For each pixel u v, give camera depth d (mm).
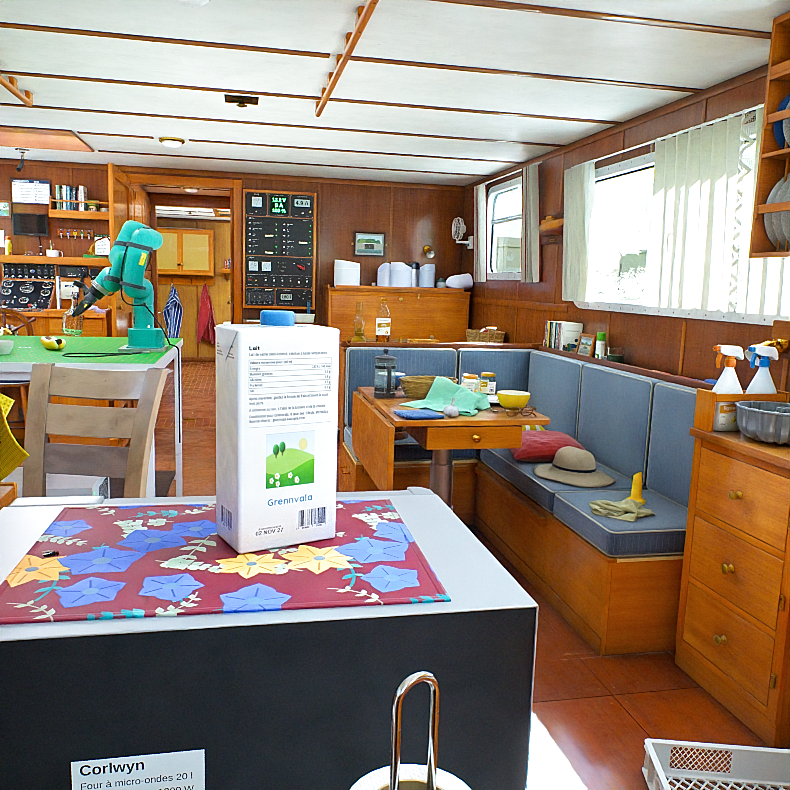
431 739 372
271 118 3715
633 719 2124
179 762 500
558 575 2815
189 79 3027
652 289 3252
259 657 501
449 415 2810
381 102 3300
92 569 572
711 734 2064
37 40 2579
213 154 4865
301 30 2389
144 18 2323
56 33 2497
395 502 778
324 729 519
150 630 483
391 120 3674
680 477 2706
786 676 1973
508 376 4130
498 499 3464
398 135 4042
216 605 516
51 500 748
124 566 580
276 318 615
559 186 4256
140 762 495
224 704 501
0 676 467
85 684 479
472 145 4264
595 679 2335
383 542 652
